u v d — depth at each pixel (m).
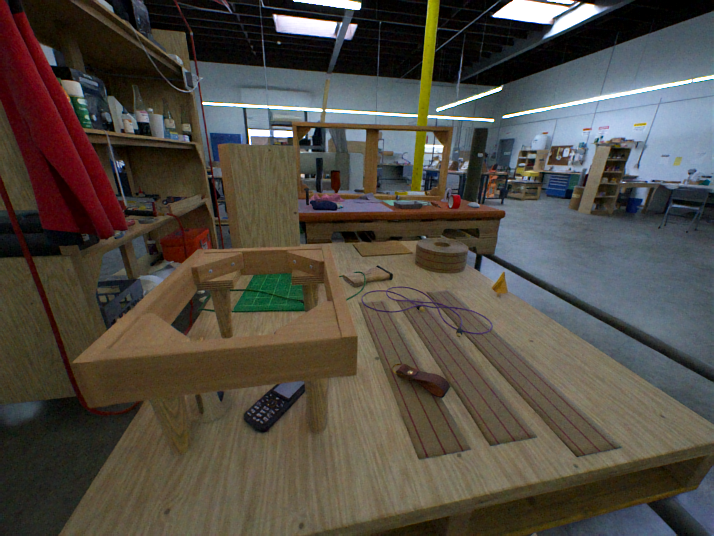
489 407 0.520
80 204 1.013
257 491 0.382
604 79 8.616
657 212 7.432
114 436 1.214
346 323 0.388
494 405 0.525
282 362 0.354
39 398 1.251
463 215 1.663
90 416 1.302
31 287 1.088
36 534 0.899
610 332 2.066
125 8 1.621
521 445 0.454
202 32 9.111
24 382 1.213
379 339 0.707
